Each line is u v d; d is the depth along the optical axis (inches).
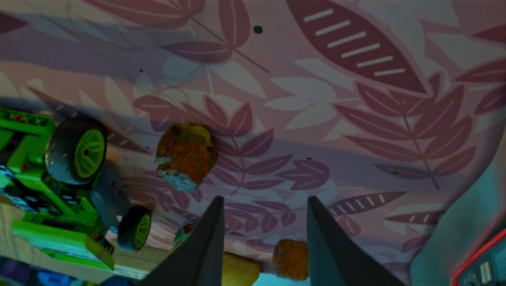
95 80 8.88
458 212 10.90
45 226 12.25
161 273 2.91
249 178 11.59
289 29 6.53
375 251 14.70
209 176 12.01
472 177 9.18
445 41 6.10
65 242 12.27
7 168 9.66
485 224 11.20
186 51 7.48
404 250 14.02
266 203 12.92
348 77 7.22
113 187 12.65
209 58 7.52
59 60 8.50
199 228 3.61
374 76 7.06
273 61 7.25
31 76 9.25
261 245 16.89
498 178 9.10
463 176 9.22
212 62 7.60
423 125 7.93
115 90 9.06
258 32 6.72
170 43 7.38
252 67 7.50
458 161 8.75
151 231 18.37
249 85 7.97
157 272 2.92
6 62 8.96
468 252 13.17
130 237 14.36
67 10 7.17
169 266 3.00
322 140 9.14
